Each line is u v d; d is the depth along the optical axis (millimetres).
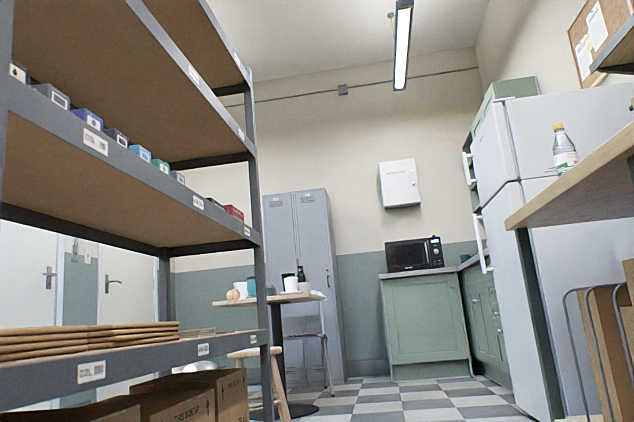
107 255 3683
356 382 4007
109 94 1462
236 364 2490
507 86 3305
